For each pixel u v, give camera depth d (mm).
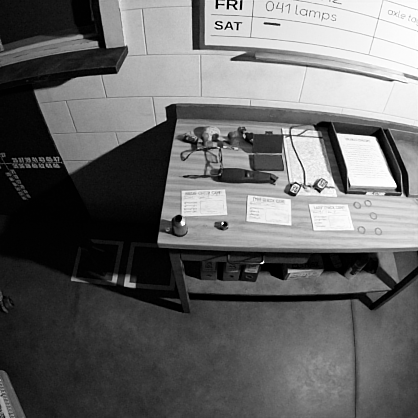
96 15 955
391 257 1622
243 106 1284
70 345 1614
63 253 1964
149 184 1769
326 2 869
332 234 1024
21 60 1079
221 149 1236
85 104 1307
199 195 1105
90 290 1828
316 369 1567
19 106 1273
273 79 1187
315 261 1510
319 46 1024
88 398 1431
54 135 1460
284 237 1018
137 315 1753
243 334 1702
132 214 2031
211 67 1157
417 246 992
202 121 1329
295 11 918
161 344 1660
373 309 1745
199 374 1565
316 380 1527
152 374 1555
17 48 1058
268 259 1139
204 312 1777
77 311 1743
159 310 1777
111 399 1445
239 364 1601
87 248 1726
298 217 1062
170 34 1040
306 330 1708
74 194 1851
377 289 1515
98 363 1568
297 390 1499
